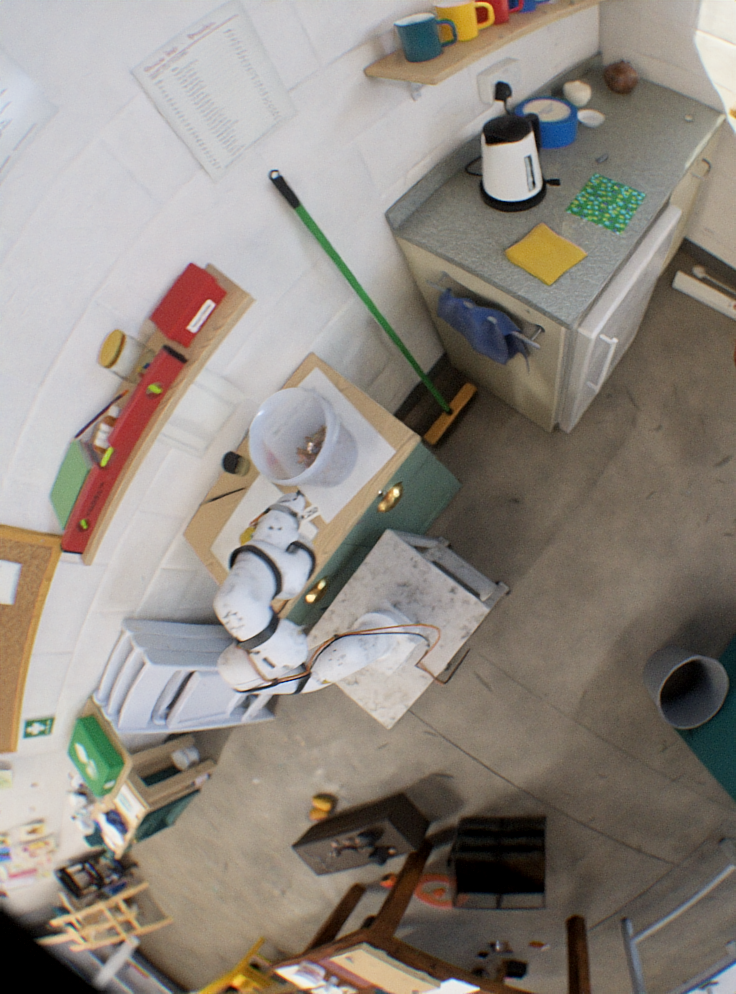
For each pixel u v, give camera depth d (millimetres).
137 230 507
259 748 1542
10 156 218
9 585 494
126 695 921
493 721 1475
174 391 603
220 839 1376
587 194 988
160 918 1045
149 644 936
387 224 1042
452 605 954
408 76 602
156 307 636
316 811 1372
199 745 1569
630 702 1412
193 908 1144
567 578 1595
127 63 287
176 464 897
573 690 1466
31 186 285
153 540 933
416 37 541
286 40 468
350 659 688
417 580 981
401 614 961
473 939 1070
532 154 860
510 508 1702
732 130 1099
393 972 498
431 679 911
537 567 1624
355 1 486
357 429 1012
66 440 572
